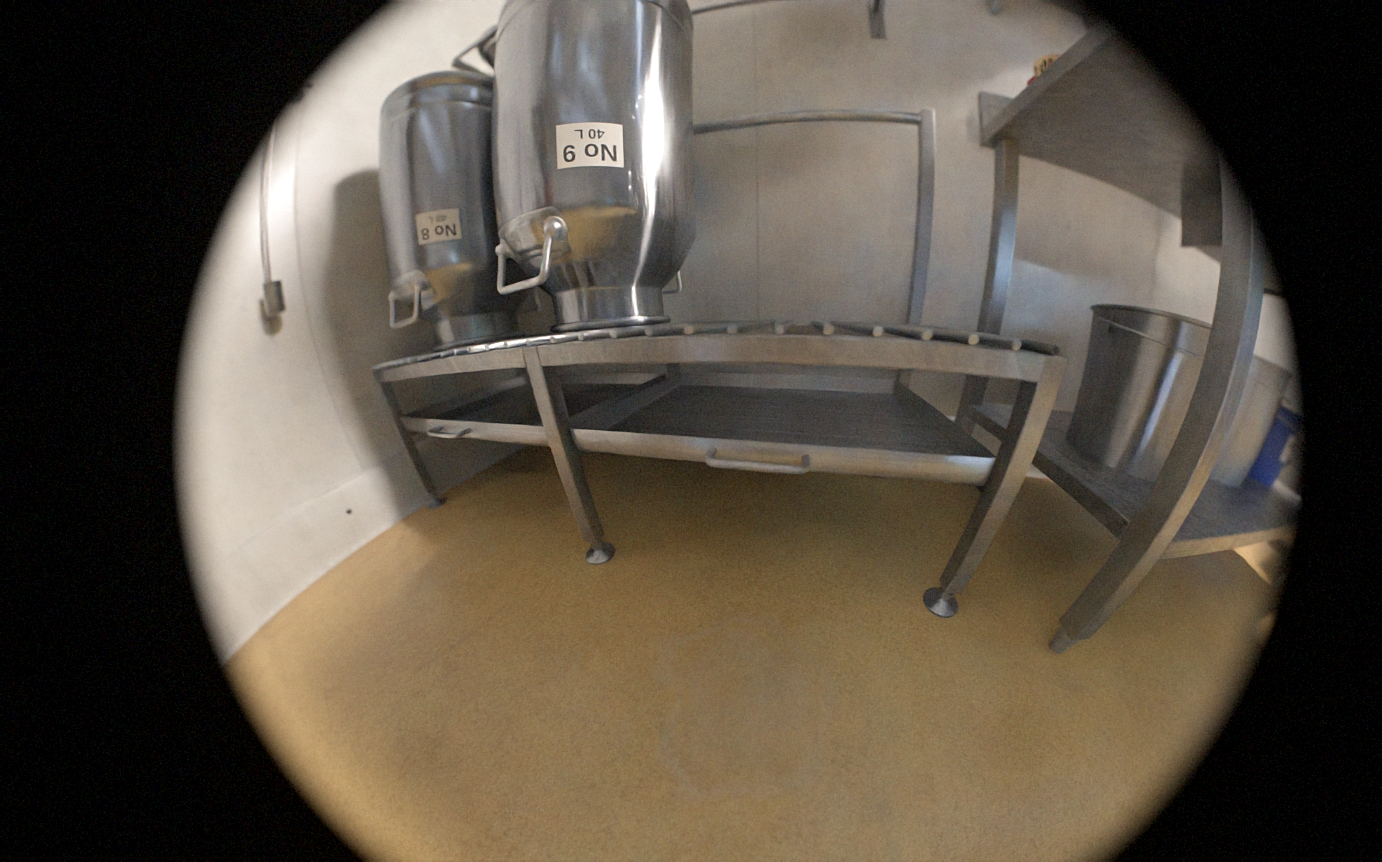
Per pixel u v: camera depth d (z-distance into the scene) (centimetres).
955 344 24.1
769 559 52.0
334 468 42.3
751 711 28.9
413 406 62.5
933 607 39.1
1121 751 12.6
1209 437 11.7
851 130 50.3
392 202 30.7
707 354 29.9
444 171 32.7
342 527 42.7
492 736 22.6
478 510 64.2
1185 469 14.4
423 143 27.9
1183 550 16.2
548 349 33.8
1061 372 22.0
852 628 38.4
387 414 52.1
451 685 26.8
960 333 25.1
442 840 10.0
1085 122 21.2
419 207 33.1
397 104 21.4
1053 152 33.4
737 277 71.8
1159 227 33.8
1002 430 48.6
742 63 46.4
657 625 39.8
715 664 34.5
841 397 66.3
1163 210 28.9
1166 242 34.5
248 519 20.9
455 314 48.1
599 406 53.0
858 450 32.4
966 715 24.8
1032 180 43.8
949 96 40.3
